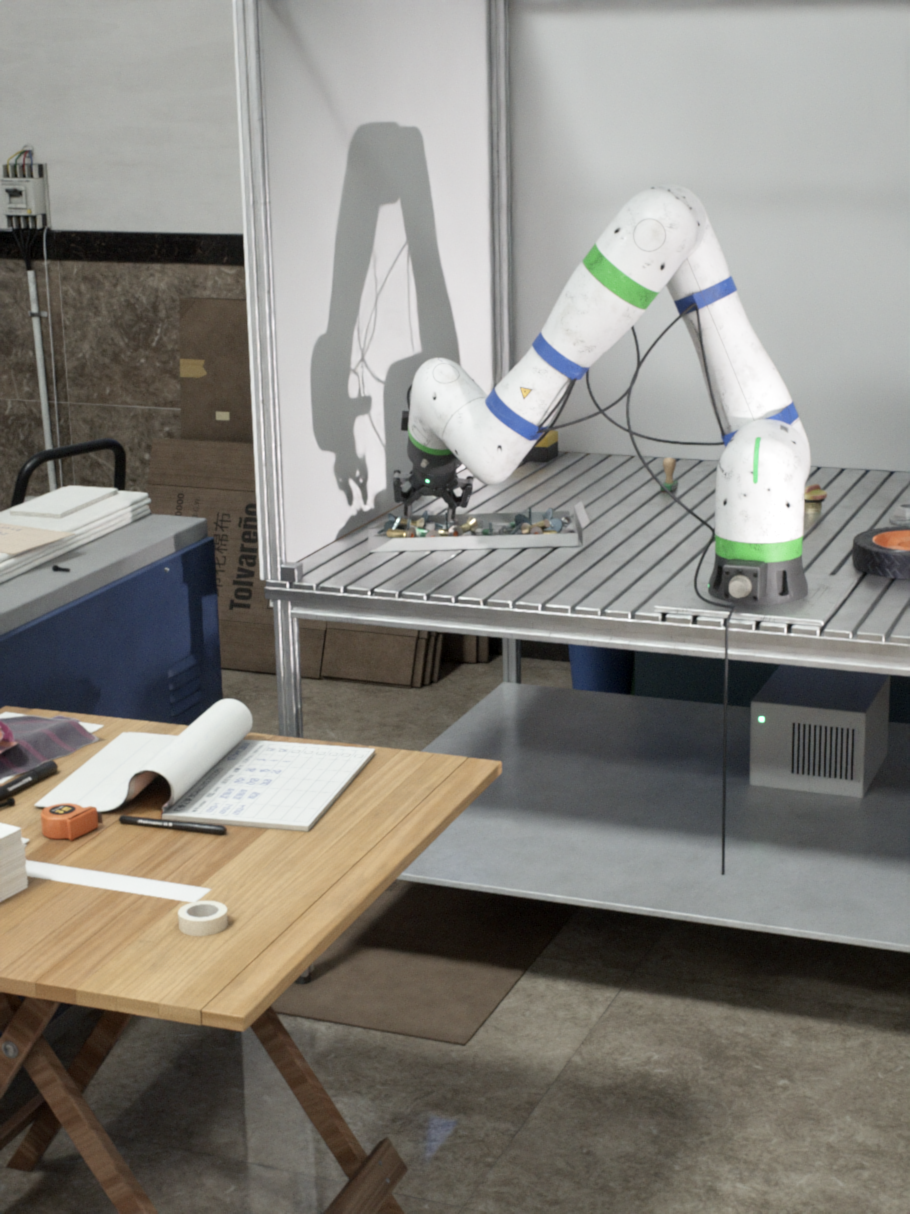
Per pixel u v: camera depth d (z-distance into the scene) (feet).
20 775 9.098
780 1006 11.515
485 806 12.488
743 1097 10.562
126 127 18.052
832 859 11.602
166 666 11.654
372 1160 9.186
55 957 7.319
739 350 10.820
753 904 11.042
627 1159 10.015
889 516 12.311
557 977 11.919
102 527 11.652
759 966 12.001
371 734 16.018
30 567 10.973
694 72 13.304
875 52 12.854
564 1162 10.001
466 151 13.423
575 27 13.516
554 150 13.785
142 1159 10.108
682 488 13.146
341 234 11.771
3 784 8.995
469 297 13.684
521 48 13.687
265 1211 9.644
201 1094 10.707
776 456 10.282
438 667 17.204
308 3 11.147
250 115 10.552
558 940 12.394
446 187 13.159
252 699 16.903
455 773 9.010
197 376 18.193
